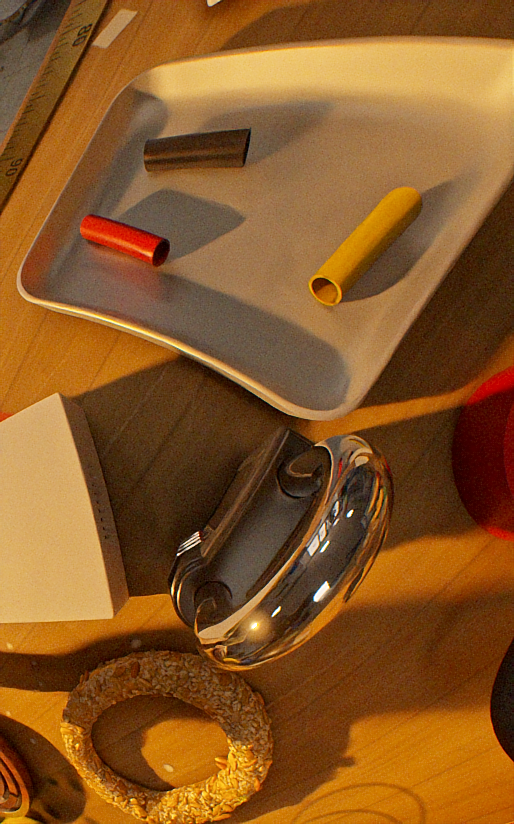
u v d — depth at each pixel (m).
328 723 0.072
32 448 0.103
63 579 0.110
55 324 0.104
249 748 0.085
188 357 0.074
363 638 0.060
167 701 0.121
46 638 0.158
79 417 0.101
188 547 0.065
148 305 0.075
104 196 0.059
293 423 0.063
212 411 0.080
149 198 0.051
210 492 0.090
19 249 0.096
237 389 0.072
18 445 0.106
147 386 0.092
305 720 0.079
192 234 0.051
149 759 0.134
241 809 0.101
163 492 0.102
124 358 0.093
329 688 0.071
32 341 0.113
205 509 0.093
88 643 0.142
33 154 0.062
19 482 0.111
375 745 0.056
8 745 0.197
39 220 0.082
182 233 0.053
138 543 0.114
